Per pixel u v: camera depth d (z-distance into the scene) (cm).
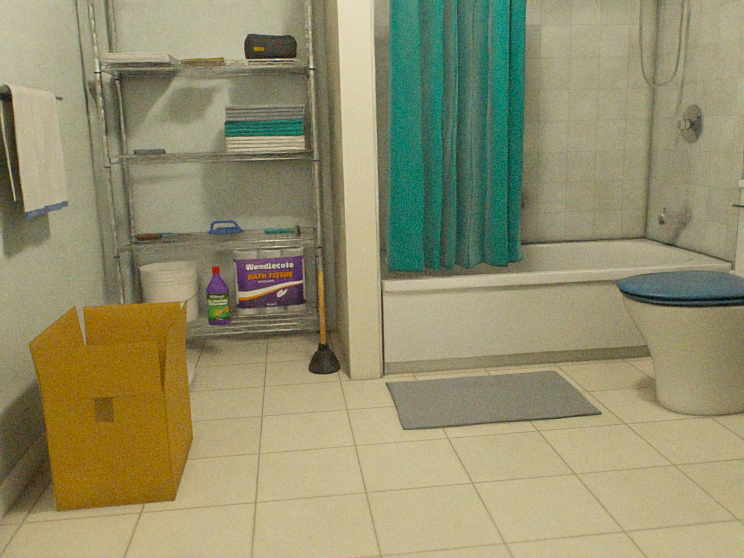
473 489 197.4
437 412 250.2
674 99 336.8
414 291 283.8
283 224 346.3
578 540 171.7
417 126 270.8
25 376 212.5
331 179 342.0
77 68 284.1
